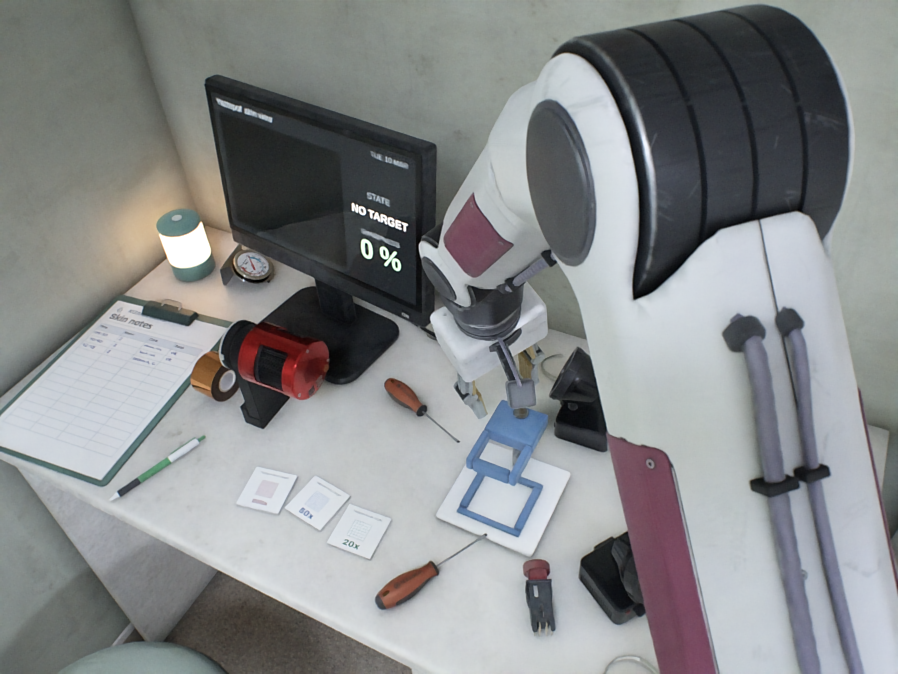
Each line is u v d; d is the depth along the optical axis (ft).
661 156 0.779
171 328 3.854
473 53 2.947
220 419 3.416
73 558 4.389
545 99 0.910
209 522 3.031
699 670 0.912
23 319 3.628
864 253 2.732
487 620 2.678
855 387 0.919
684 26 0.852
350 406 3.430
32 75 3.313
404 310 3.316
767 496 0.804
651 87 0.788
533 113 0.944
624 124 0.804
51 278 3.703
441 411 3.379
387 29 3.059
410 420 3.352
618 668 2.535
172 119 4.040
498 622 2.671
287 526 2.998
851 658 0.840
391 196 3.002
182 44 3.648
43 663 4.418
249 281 4.009
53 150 3.510
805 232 0.833
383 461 3.200
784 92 0.805
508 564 2.829
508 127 1.195
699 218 0.810
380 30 3.077
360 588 2.792
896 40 2.260
